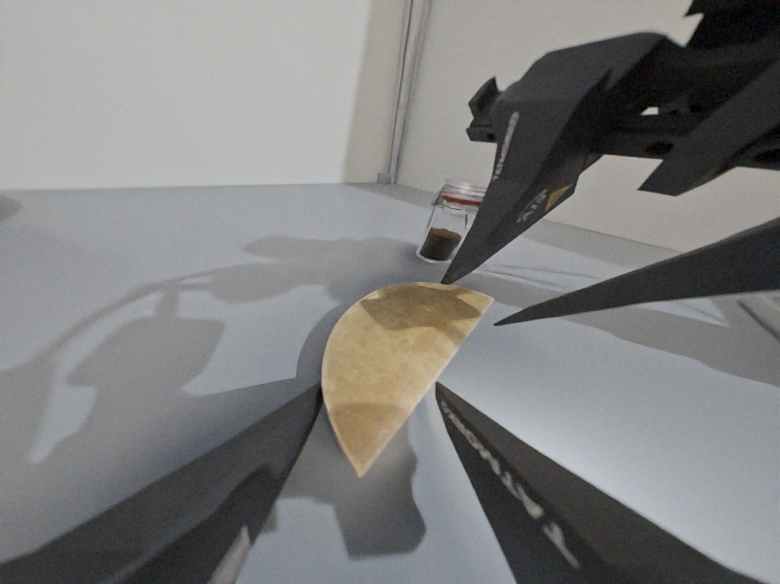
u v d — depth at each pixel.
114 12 0.201
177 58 0.242
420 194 0.522
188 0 0.221
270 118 0.340
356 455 0.050
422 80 0.422
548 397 0.094
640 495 0.068
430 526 0.057
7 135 0.211
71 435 0.065
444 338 0.086
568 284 0.191
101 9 0.196
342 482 0.063
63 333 0.094
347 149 0.474
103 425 0.068
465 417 0.052
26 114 0.209
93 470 0.059
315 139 0.412
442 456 0.071
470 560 0.053
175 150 0.297
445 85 0.401
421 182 0.579
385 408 0.060
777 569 0.058
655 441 0.083
